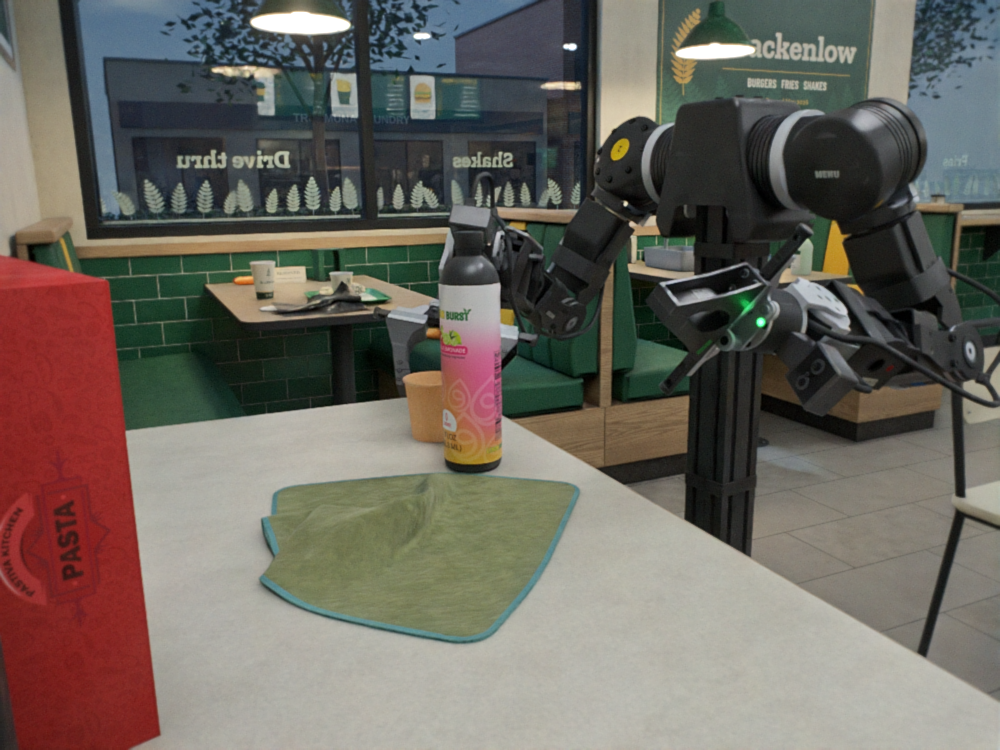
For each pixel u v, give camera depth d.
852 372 0.662
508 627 0.481
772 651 0.454
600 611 0.498
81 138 3.325
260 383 3.754
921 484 3.231
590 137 4.270
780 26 4.561
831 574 2.500
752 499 1.042
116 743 0.376
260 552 0.584
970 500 1.832
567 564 0.560
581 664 0.443
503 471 0.744
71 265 2.858
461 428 0.730
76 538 0.350
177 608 0.508
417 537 0.593
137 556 0.368
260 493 0.697
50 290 0.329
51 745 0.357
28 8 3.127
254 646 0.465
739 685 0.423
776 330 0.673
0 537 0.331
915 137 0.808
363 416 0.927
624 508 0.656
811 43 4.671
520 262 0.979
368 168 3.826
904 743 0.378
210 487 0.713
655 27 4.248
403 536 0.577
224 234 3.621
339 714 0.404
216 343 3.640
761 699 0.412
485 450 0.736
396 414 0.934
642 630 0.476
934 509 2.984
